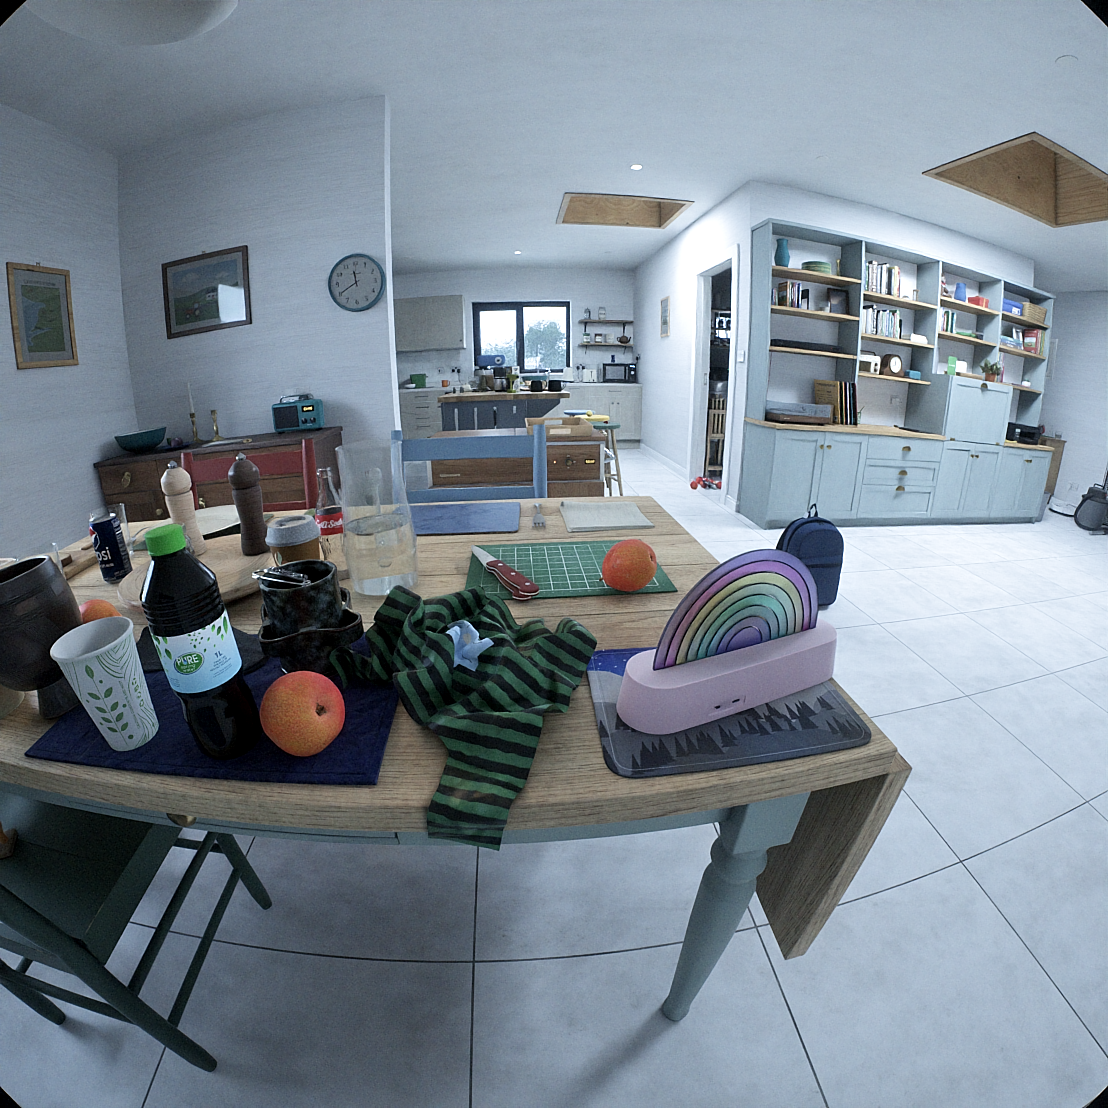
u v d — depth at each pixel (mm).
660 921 889
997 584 2384
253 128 1772
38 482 1574
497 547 856
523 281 6291
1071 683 1446
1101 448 3596
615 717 434
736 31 1318
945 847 941
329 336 2228
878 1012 623
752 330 3249
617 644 557
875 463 3218
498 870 1025
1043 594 2220
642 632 581
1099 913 638
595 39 1460
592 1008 718
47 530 1634
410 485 4806
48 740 341
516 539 902
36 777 313
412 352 6514
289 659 463
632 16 1297
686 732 410
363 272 2107
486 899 951
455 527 959
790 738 392
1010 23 833
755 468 3432
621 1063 616
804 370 3415
